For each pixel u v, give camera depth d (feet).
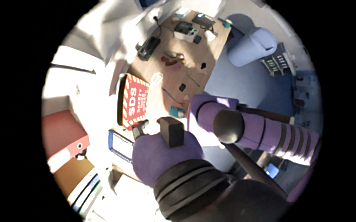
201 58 1.791
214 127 0.783
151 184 0.165
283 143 0.257
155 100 1.979
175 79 1.895
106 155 1.884
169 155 0.198
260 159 2.812
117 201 1.606
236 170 5.830
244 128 0.629
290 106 5.066
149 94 1.939
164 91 1.922
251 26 1.755
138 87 1.328
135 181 2.470
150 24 1.079
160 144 0.228
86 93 0.424
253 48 1.840
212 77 4.207
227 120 0.655
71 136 0.275
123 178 2.243
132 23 0.326
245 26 2.151
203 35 1.600
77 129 0.408
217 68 4.090
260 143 0.462
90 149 0.558
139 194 1.975
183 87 1.610
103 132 1.597
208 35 1.427
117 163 2.301
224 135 0.679
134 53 1.560
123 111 1.006
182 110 2.042
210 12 1.142
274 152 0.330
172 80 1.897
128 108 1.132
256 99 4.584
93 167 0.584
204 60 1.806
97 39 0.269
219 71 4.133
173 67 1.724
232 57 3.533
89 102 0.449
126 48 1.118
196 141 0.318
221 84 4.307
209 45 1.693
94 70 0.386
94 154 0.602
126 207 1.596
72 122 0.380
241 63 3.448
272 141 0.350
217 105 0.981
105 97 1.325
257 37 1.266
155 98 1.969
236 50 2.878
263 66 3.961
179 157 0.197
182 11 1.124
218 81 4.265
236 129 0.613
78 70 0.177
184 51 1.731
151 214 1.875
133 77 1.066
